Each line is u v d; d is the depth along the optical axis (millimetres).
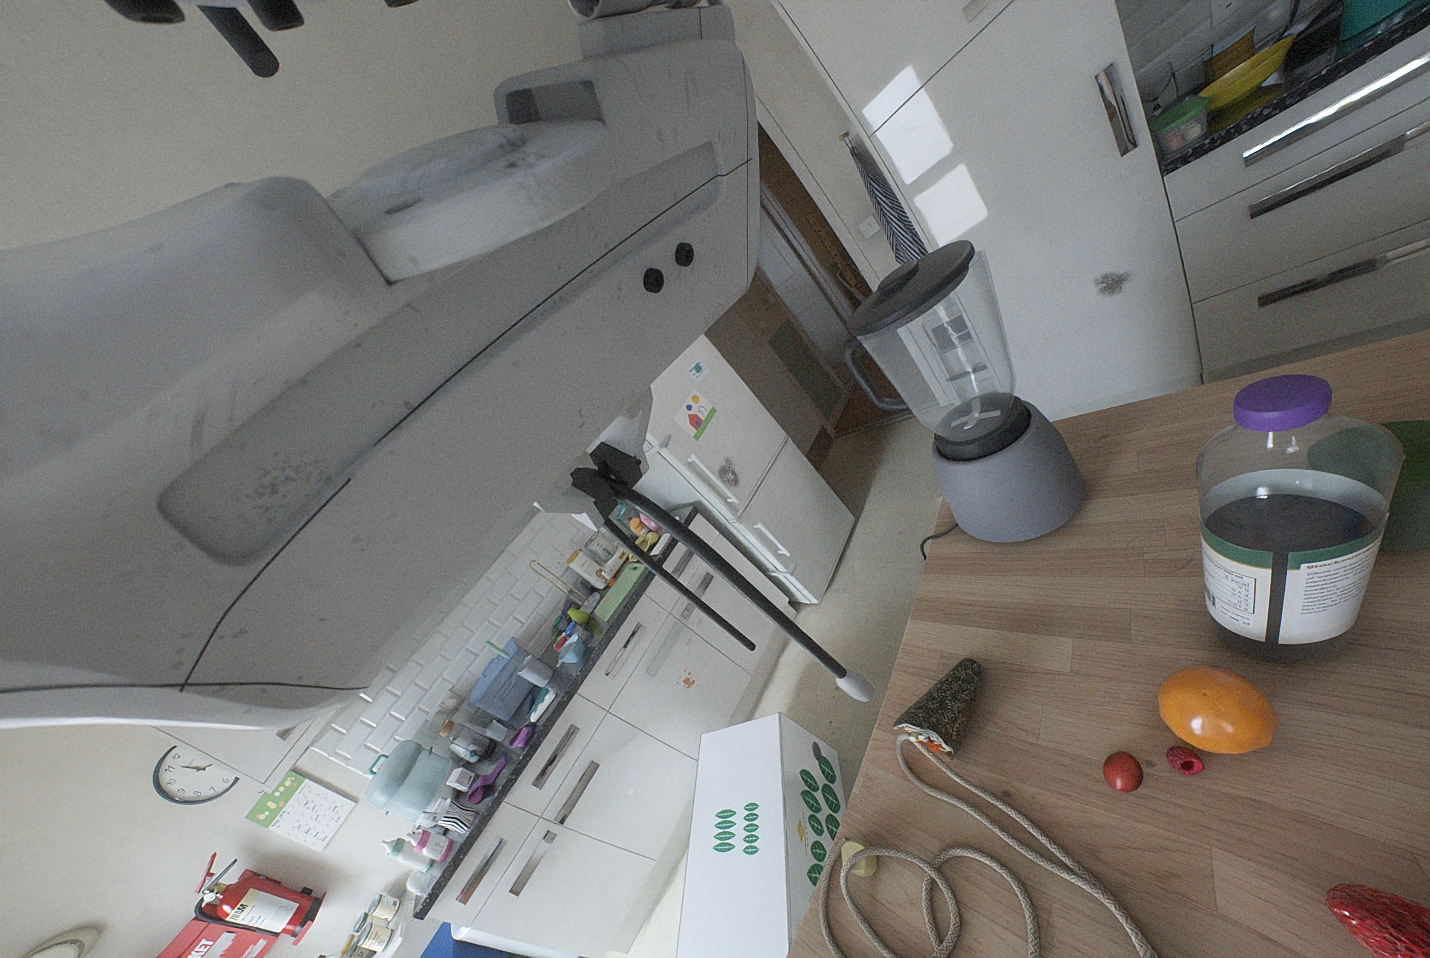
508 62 972
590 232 74
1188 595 303
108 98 456
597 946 1124
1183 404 414
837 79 1012
